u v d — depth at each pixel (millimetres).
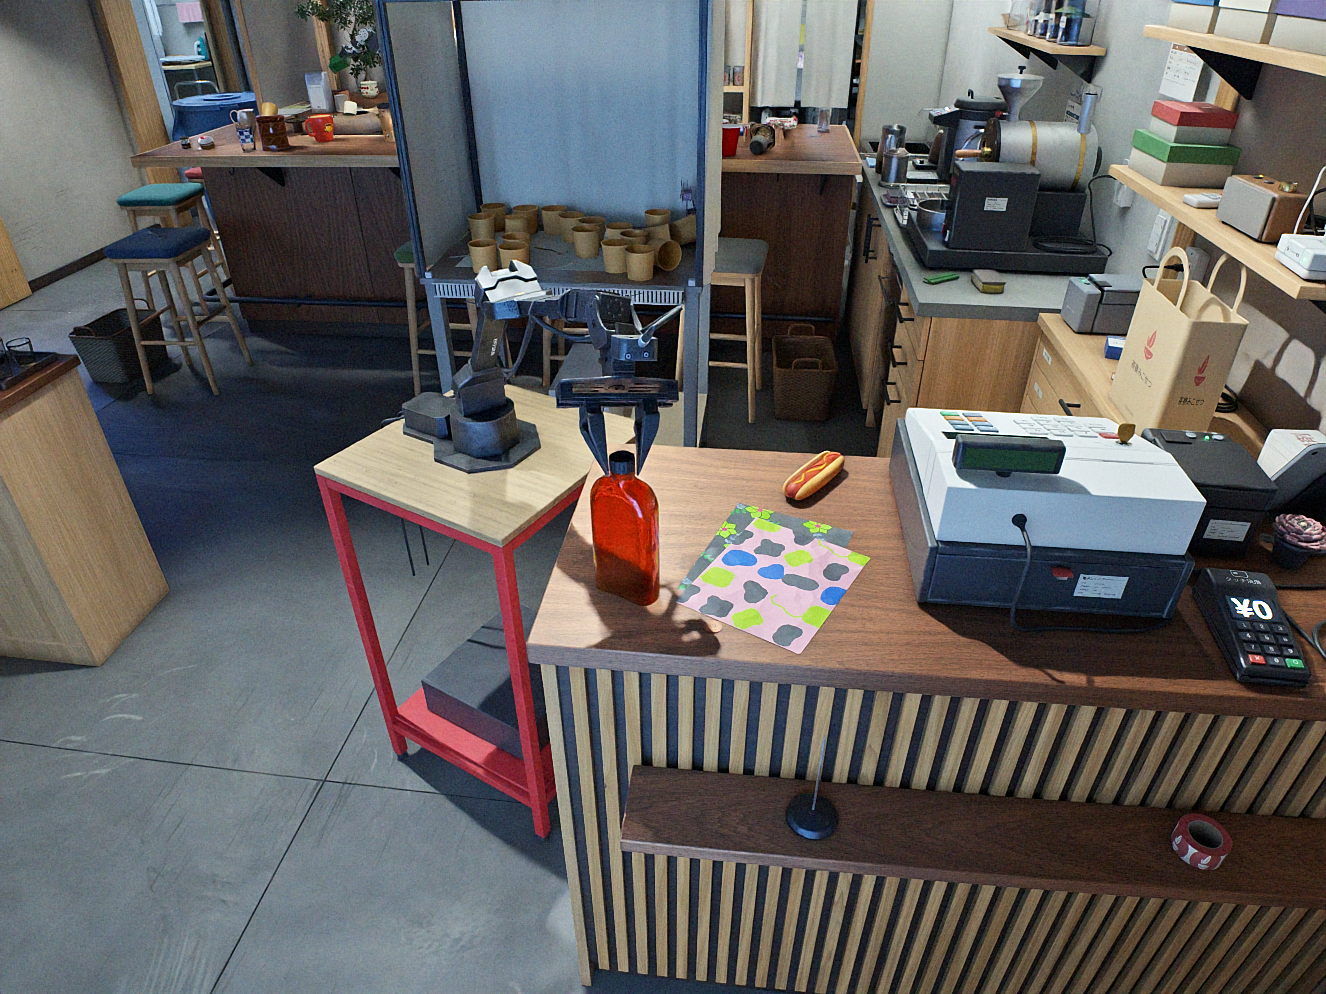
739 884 1328
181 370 3952
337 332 4289
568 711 1146
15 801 1899
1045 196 2446
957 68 4551
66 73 5073
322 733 2083
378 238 3968
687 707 1093
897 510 1281
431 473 1536
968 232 2370
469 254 2636
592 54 2624
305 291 4166
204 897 1707
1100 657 1009
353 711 2145
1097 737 1040
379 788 1944
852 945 1366
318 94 4509
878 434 3157
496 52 2653
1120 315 1995
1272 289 1627
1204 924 1243
